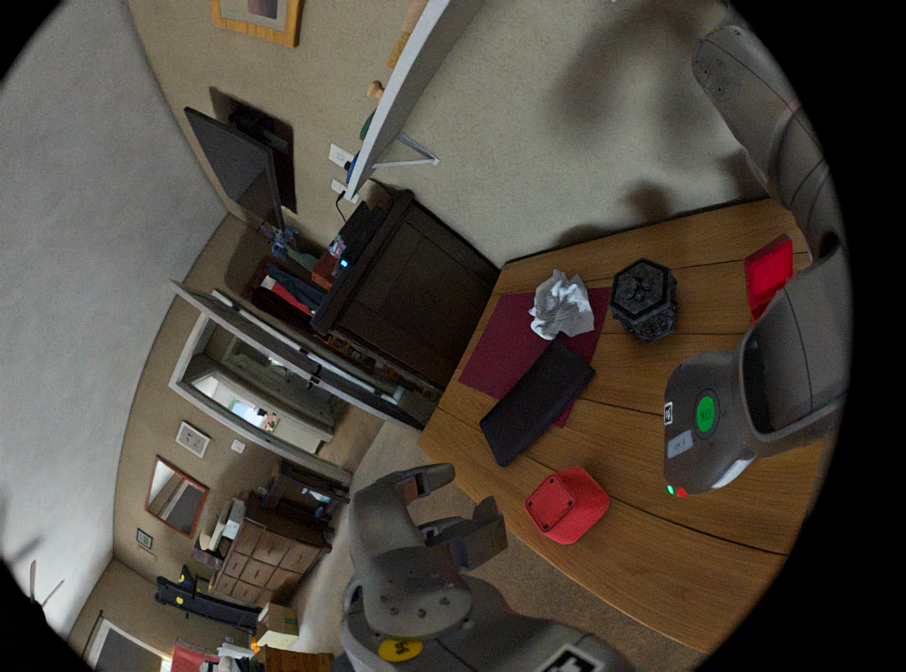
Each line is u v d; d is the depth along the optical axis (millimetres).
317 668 626
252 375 3704
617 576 124
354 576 76
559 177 408
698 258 214
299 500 2211
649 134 205
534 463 347
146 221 1065
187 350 1923
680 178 215
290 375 4951
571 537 194
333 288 645
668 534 108
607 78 181
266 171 717
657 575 83
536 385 413
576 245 514
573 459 292
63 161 290
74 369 769
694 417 70
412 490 183
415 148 547
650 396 232
